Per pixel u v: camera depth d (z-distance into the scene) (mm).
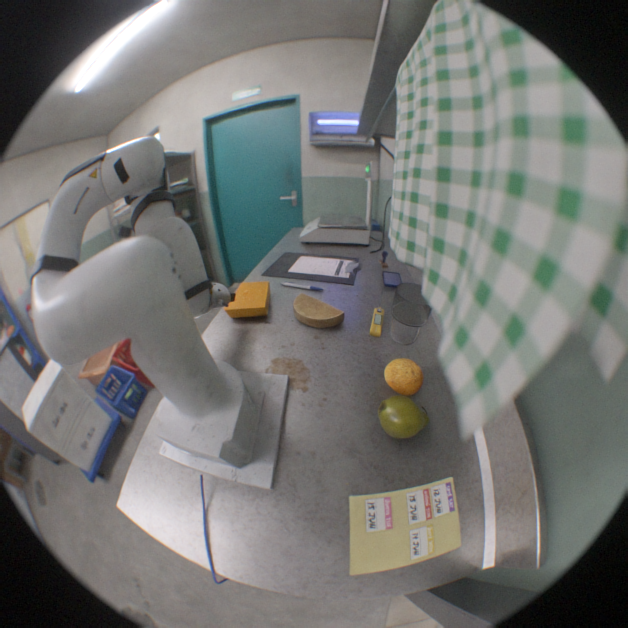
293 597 248
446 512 147
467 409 80
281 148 1382
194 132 1156
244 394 239
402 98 134
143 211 201
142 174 137
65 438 313
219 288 382
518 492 94
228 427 197
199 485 190
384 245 940
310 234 891
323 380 353
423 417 243
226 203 1762
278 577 93
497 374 66
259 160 1465
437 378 340
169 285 127
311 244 931
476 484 167
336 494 199
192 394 173
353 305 531
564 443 68
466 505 146
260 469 217
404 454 236
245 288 538
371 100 311
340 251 851
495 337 72
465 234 112
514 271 58
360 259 781
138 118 835
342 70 749
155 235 208
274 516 171
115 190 124
